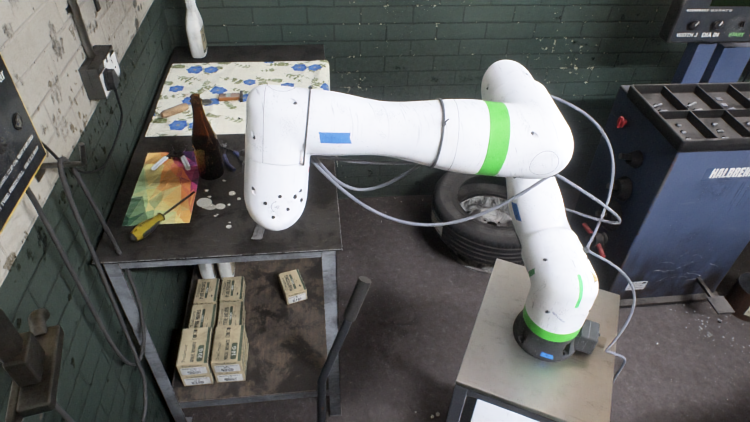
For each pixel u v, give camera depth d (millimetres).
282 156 818
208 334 1865
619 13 2385
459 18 2313
